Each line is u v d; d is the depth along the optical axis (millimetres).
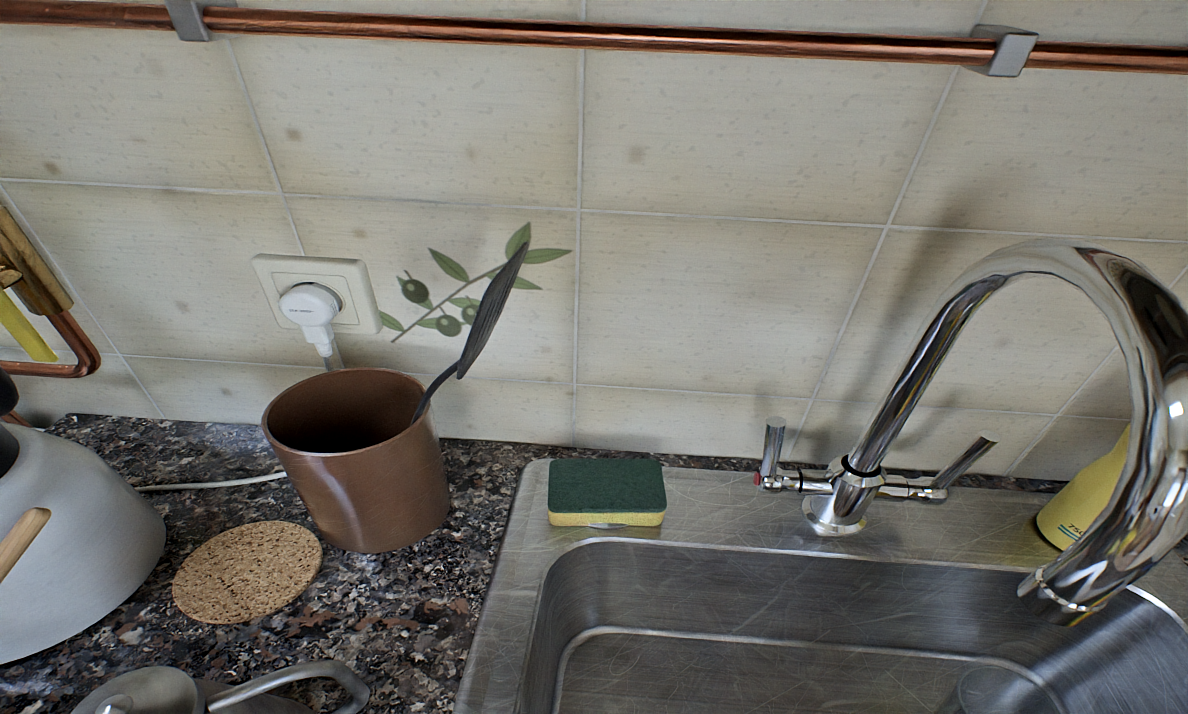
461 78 370
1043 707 559
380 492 444
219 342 547
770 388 537
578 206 426
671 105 372
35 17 329
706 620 592
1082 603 249
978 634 573
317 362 556
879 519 542
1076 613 252
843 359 507
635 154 395
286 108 391
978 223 412
